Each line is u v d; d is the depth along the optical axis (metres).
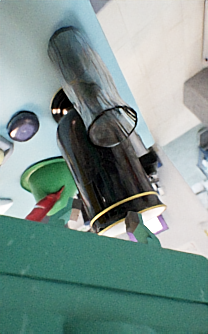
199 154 3.445
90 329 0.073
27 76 0.297
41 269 0.097
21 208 0.695
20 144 0.416
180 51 1.391
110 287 0.100
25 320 0.076
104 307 0.092
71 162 0.270
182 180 2.268
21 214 0.741
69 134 0.274
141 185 0.224
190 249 1.978
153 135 2.312
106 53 0.316
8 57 0.264
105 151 0.243
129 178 0.224
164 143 2.631
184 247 2.013
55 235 0.117
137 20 1.083
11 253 0.099
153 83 1.560
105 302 0.094
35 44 0.264
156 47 1.283
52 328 0.077
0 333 0.070
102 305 0.093
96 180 0.230
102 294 0.097
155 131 2.248
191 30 1.278
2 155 0.365
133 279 0.108
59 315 0.082
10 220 0.117
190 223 2.073
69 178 0.529
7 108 0.330
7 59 0.266
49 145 0.458
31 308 0.082
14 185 0.546
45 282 0.094
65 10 0.245
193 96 1.641
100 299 0.095
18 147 0.422
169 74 1.545
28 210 0.735
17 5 0.222
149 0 1.019
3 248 0.100
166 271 0.121
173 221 2.170
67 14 0.249
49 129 0.412
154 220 2.112
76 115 0.276
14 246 0.103
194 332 0.093
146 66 1.385
